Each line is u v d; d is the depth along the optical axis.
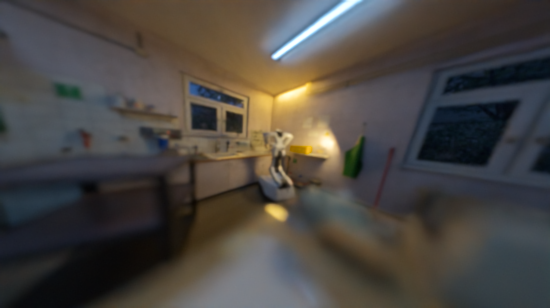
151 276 0.597
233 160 1.703
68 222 0.521
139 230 0.499
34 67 0.894
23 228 0.478
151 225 0.523
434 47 1.116
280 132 1.778
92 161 0.611
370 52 1.332
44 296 0.505
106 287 0.545
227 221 1.193
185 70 1.536
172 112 1.533
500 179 0.920
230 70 1.845
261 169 2.198
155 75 1.353
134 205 0.667
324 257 0.332
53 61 0.938
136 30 1.183
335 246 0.354
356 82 1.586
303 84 2.149
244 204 1.514
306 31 1.092
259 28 1.115
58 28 0.925
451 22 0.971
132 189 0.851
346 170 1.719
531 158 0.868
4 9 0.791
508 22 0.873
